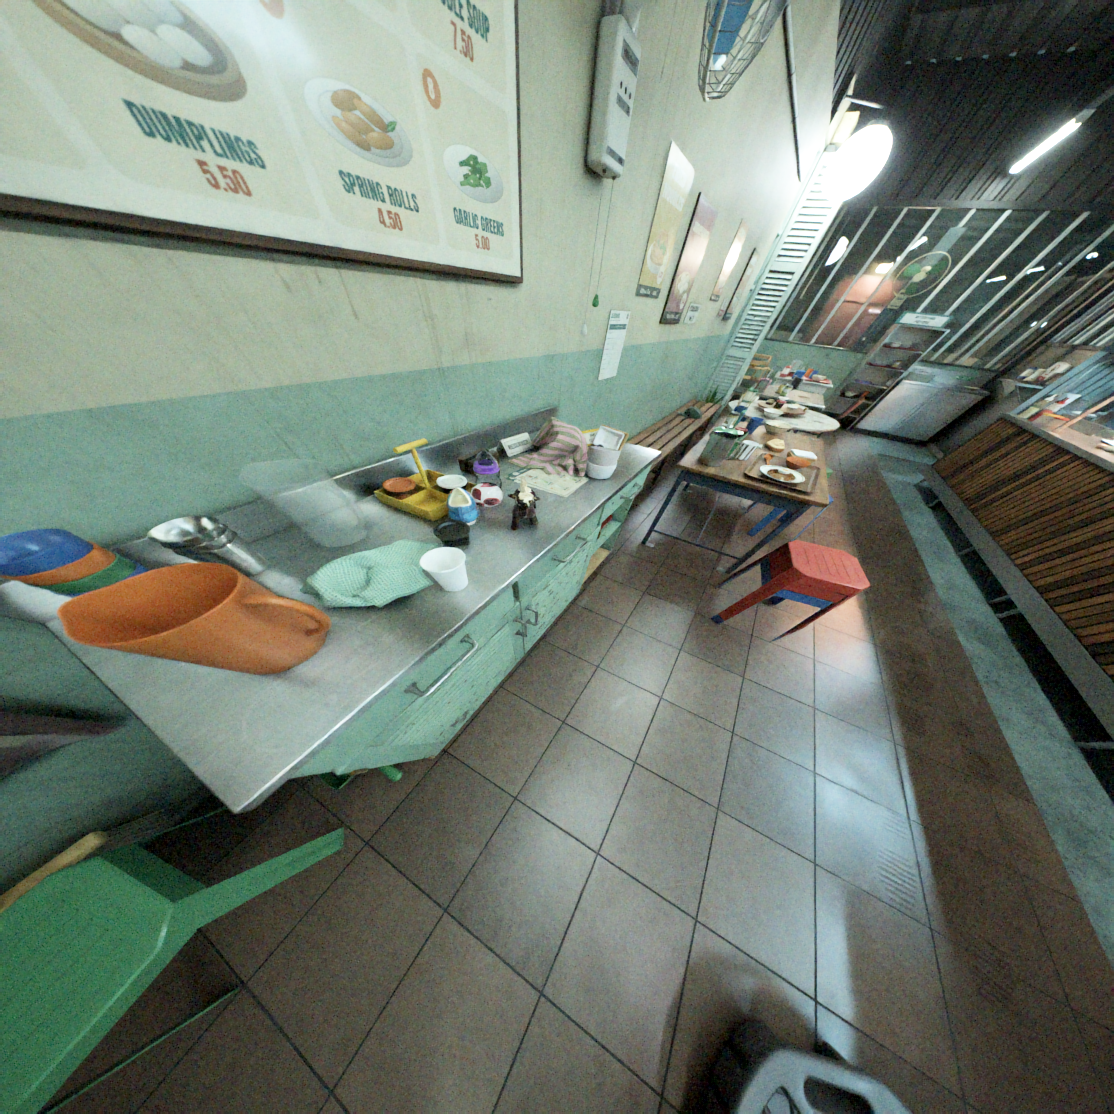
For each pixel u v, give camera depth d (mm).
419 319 617
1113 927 837
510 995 670
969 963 765
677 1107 593
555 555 757
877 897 839
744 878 843
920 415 4074
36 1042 394
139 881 502
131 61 277
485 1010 653
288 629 368
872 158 2098
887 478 3263
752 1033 630
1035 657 1549
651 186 961
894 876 875
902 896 845
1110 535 1470
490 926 739
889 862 897
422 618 486
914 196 3195
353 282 502
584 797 946
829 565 1148
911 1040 674
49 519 388
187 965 661
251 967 666
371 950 697
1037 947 796
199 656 303
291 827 837
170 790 752
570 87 607
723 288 2146
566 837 873
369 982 666
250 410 486
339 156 406
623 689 1221
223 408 460
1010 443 2326
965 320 4852
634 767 1020
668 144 919
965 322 4867
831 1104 553
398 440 730
